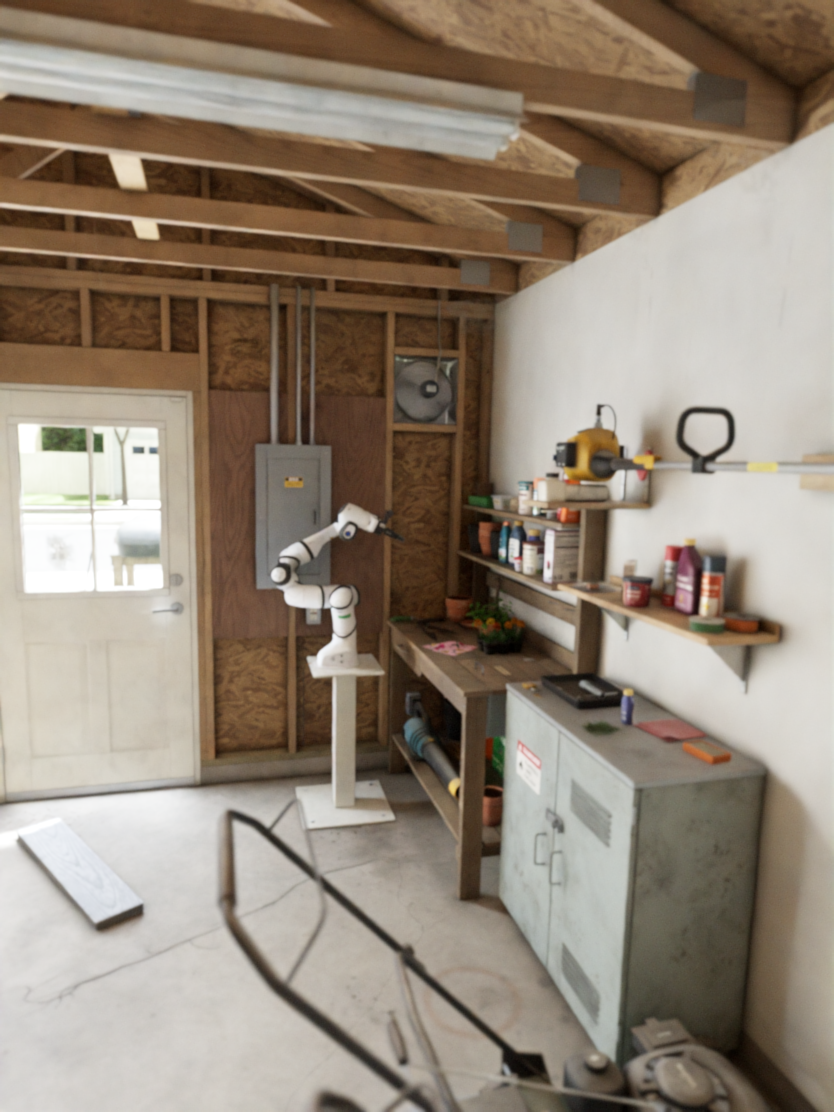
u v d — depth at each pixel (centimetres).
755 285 206.6
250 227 273.7
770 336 201.4
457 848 295.0
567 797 231.2
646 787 194.6
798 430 192.3
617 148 242.6
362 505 393.4
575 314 309.3
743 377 211.9
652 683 258.8
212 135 211.0
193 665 381.6
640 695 266.3
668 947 204.7
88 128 202.6
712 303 224.5
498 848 299.4
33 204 254.2
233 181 362.0
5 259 341.1
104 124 203.5
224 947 262.7
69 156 334.3
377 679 419.2
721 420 221.4
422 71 165.5
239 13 154.1
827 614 184.1
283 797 379.6
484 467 408.4
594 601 250.6
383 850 330.3
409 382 407.0
